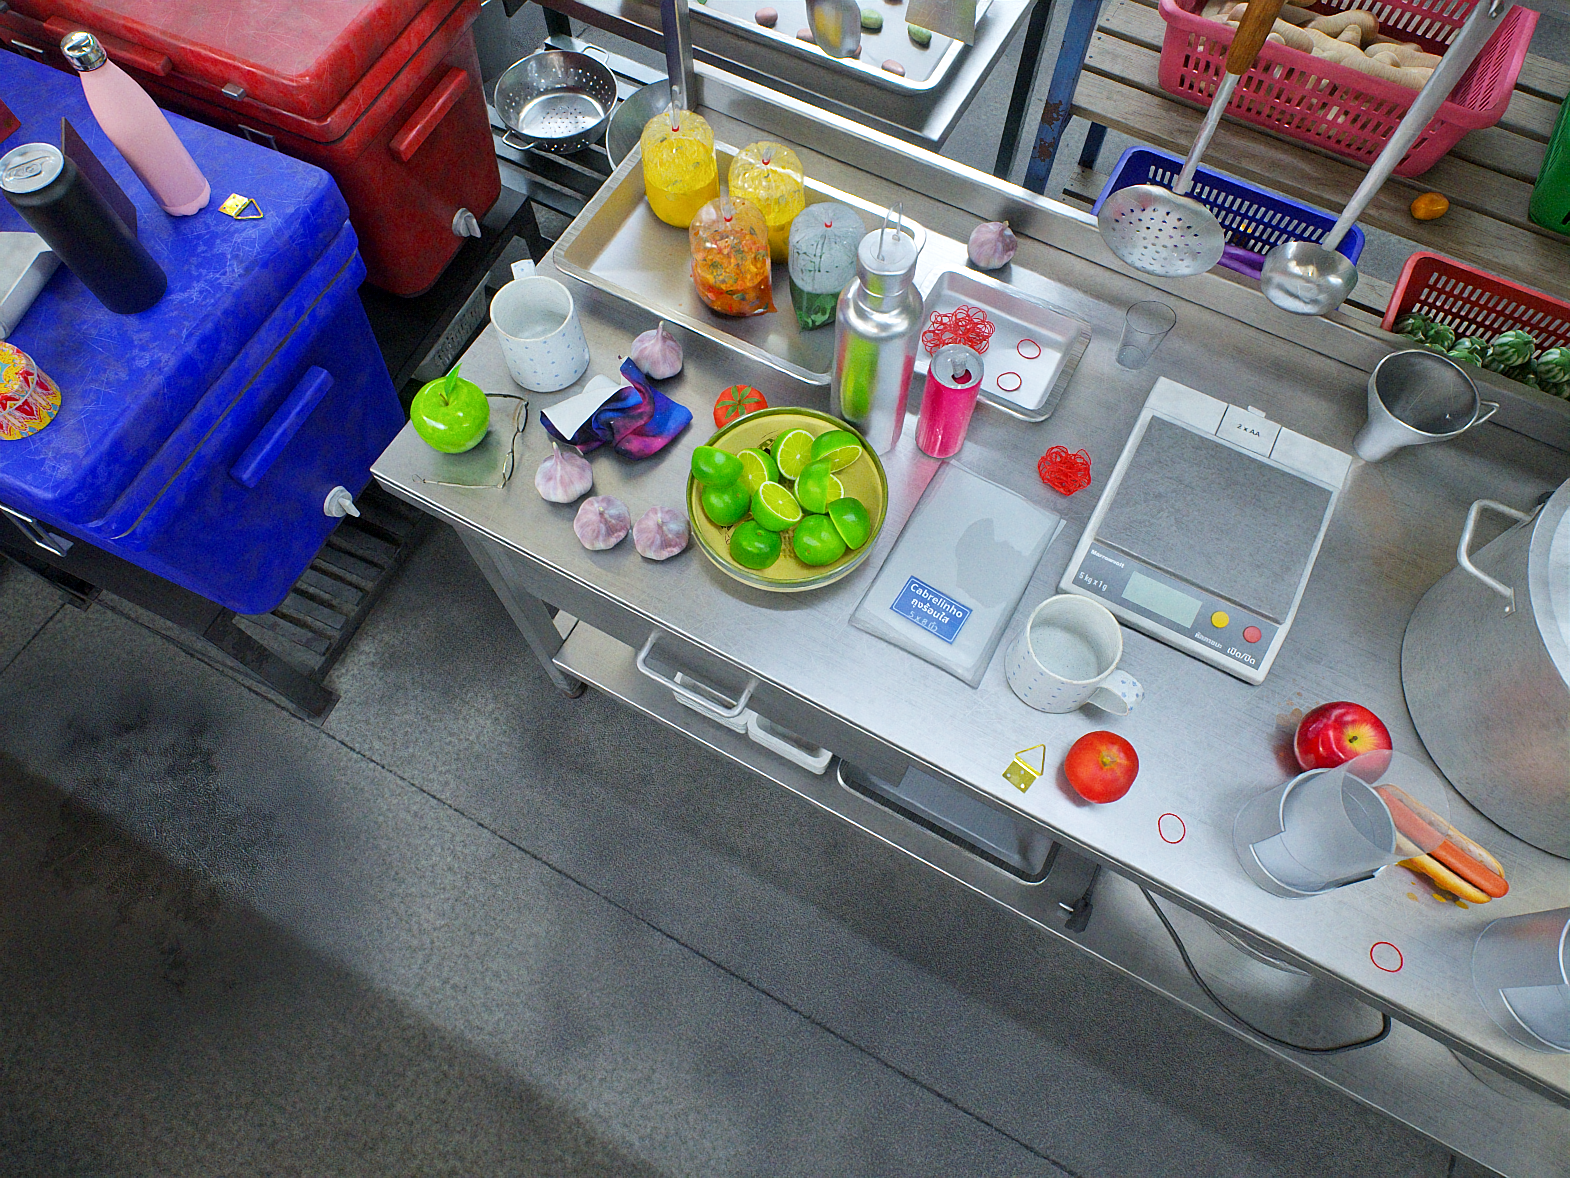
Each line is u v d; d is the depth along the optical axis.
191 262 1.072
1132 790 0.946
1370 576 1.035
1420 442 1.008
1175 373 1.137
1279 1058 1.398
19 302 1.007
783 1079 1.566
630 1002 1.610
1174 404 1.073
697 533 0.986
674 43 1.206
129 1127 1.538
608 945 1.645
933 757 0.958
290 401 1.221
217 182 1.118
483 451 1.094
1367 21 1.162
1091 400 1.122
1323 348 1.139
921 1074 1.569
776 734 1.514
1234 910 0.902
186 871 1.691
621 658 1.613
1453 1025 0.864
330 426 1.333
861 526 0.986
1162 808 0.939
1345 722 0.903
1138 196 1.003
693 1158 1.522
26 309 1.026
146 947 1.643
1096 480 1.081
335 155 1.298
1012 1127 1.539
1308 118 1.109
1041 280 1.191
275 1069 1.570
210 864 1.696
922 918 1.663
